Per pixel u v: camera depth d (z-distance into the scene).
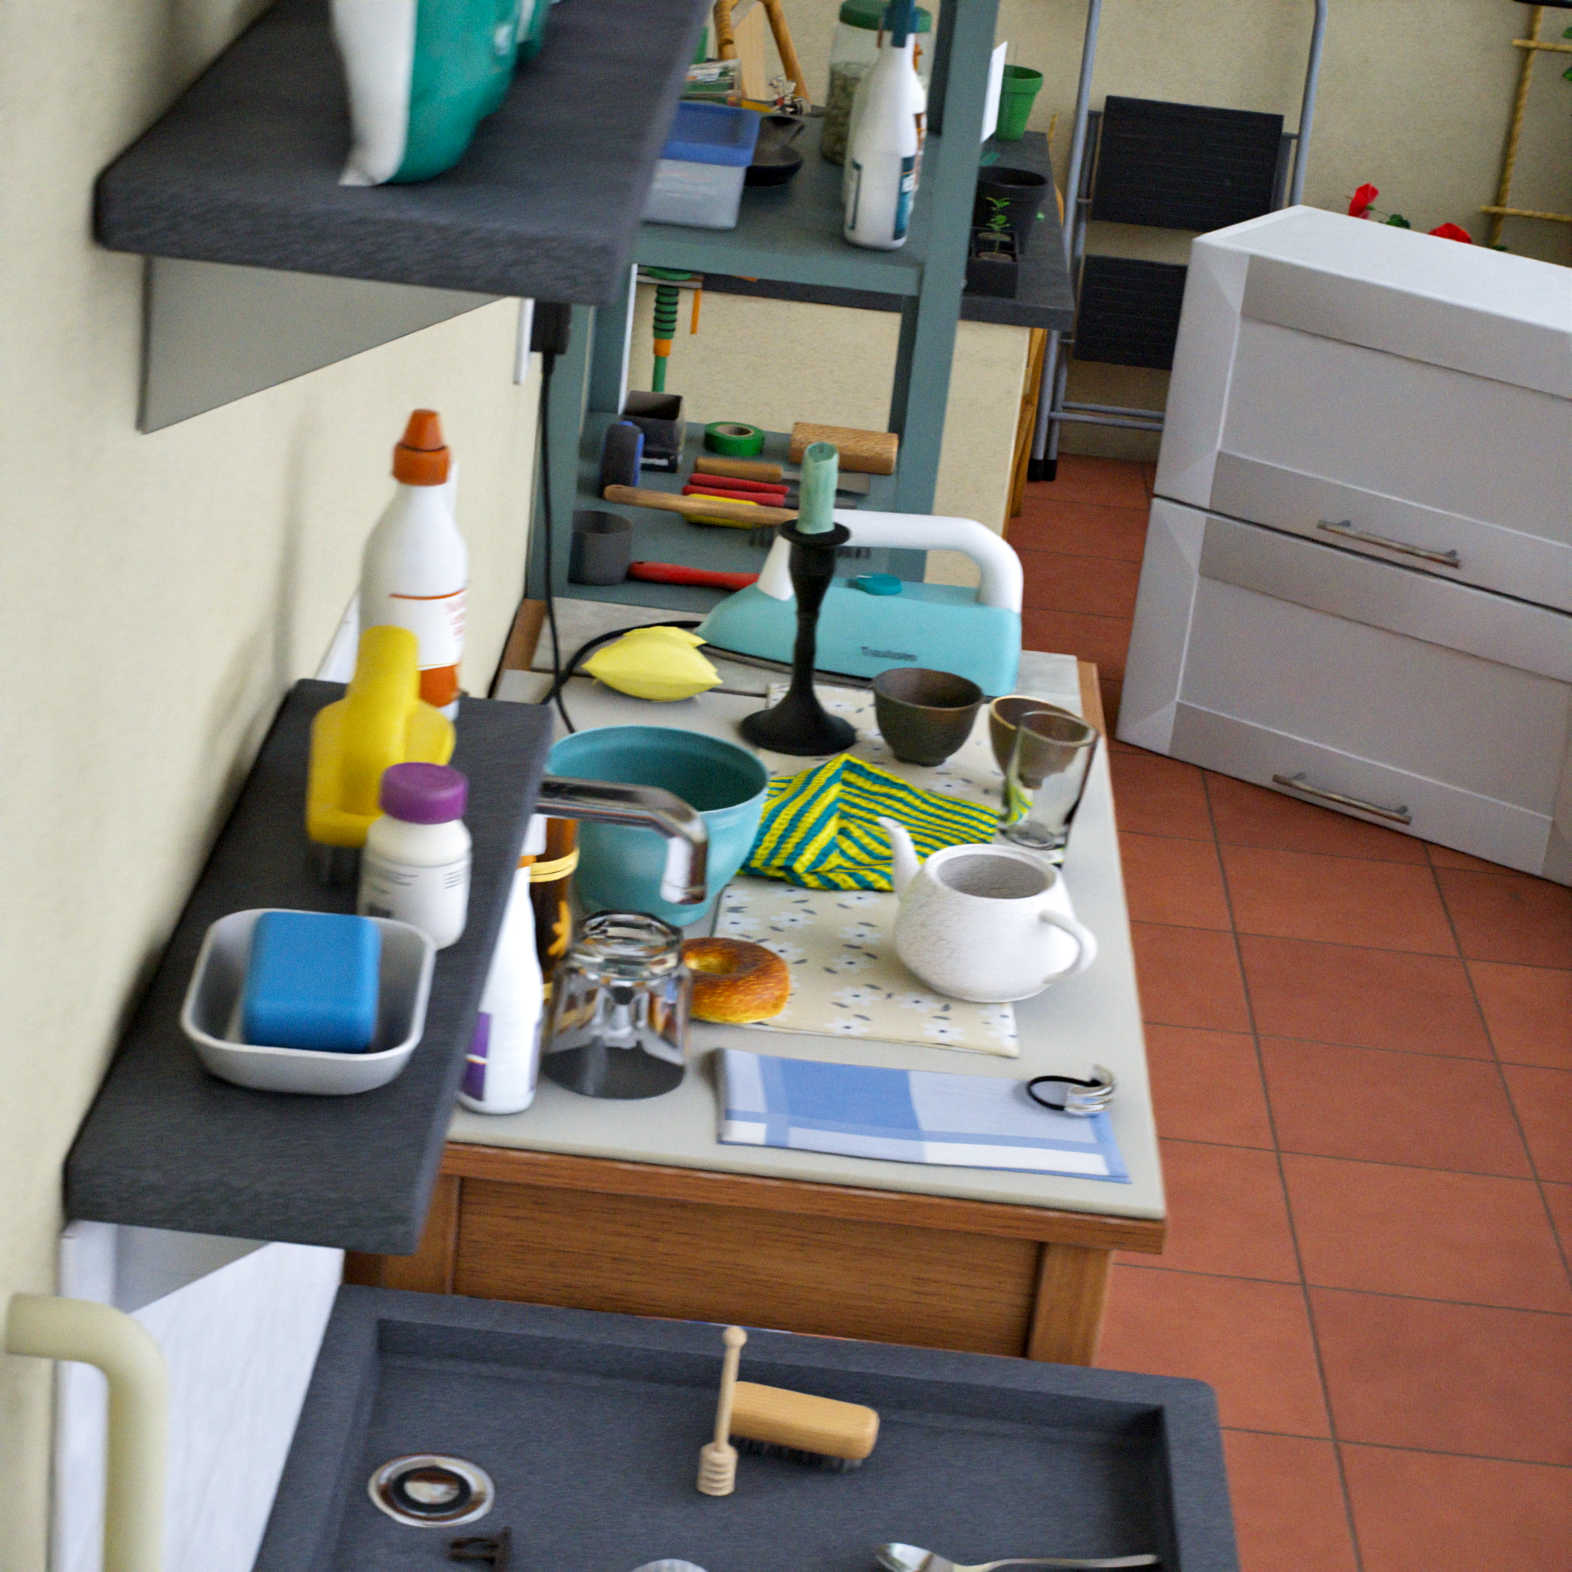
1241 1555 3.240
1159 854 4.764
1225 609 4.987
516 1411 2.128
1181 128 6.148
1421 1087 4.187
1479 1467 3.423
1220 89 6.220
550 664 2.948
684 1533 2.029
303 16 1.389
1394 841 4.898
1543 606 4.730
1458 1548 3.289
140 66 1.171
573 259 1.114
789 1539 2.035
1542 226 6.292
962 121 2.985
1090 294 6.208
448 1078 1.339
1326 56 6.190
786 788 2.684
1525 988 4.484
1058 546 5.966
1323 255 4.836
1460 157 6.250
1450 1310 3.701
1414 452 4.761
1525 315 4.637
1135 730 5.116
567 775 2.524
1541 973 4.533
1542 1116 4.150
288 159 1.160
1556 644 4.716
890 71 3.050
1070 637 5.543
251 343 1.224
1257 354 4.850
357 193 1.126
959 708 2.778
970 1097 2.291
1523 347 4.627
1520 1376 3.591
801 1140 2.210
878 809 2.702
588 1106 2.227
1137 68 6.211
